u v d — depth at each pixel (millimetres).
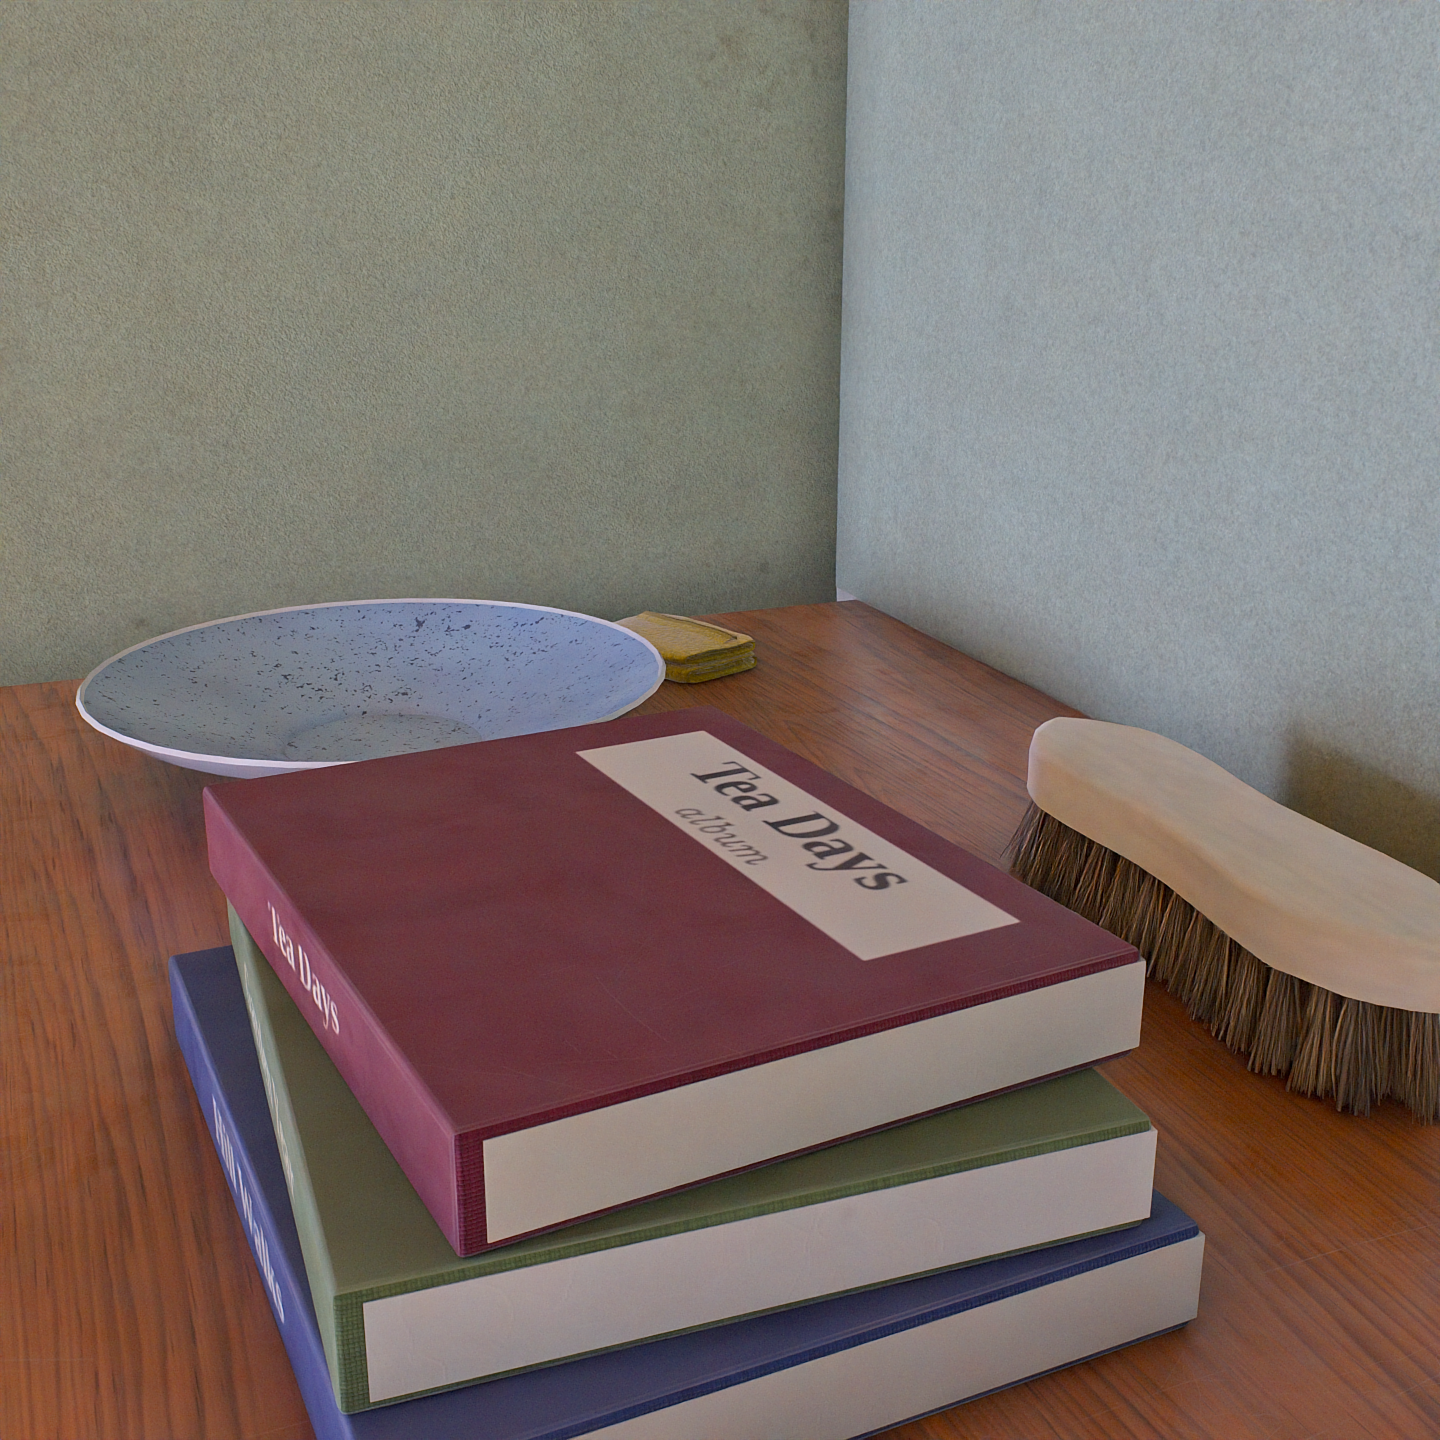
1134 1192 393
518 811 490
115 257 897
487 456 1003
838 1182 364
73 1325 409
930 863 454
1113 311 804
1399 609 657
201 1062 482
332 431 965
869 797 501
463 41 932
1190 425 761
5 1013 558
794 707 871
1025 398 882
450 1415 338
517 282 981
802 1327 364
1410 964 483
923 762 792
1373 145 642
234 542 962
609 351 1013
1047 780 631
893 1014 375
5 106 858
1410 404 639
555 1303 345
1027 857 661
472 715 816
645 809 492
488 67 941
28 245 879
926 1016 378
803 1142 371
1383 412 653
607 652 831
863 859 457
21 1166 473
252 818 485
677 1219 352
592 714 753
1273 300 702
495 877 445
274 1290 402
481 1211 336
